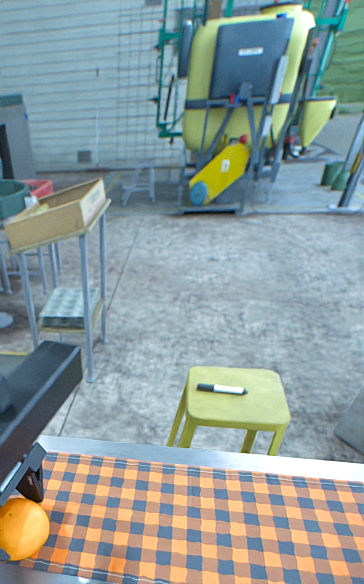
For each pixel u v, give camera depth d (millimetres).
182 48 4228
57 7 6087
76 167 7701
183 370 2232
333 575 333
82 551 363
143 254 3763
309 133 4567
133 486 418
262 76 4089
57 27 6252
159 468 436
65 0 6011
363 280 3014
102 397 2085
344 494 395
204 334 2529
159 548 361
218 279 3195
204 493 406
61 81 6749
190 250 3770
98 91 6764
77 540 372
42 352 225
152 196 5141
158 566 348
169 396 2057
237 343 2421
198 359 2310
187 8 5838
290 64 4133
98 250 3932
